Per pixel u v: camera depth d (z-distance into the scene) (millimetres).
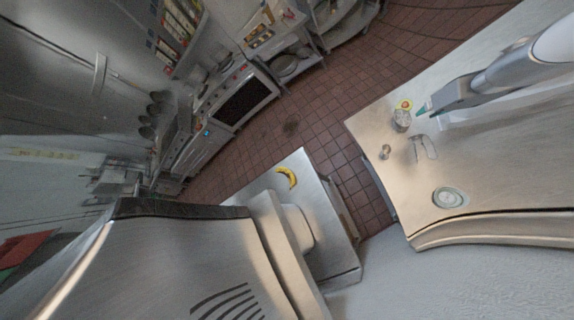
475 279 309
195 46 1400
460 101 250
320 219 740
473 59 537
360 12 1508
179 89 1829
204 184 2685
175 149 1961
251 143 2274
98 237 128
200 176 2800
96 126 1773
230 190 2317
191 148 2109
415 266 384
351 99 1679
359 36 1727
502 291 289
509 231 379
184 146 2116
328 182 1377
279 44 1311
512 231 378
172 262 158
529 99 438
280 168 851
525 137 452
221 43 1497
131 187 3427
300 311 285
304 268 328
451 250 389
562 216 412
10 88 1490
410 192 571
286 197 846
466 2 1278
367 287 425
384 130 676
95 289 119
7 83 1468
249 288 242
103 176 3034
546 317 262
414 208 547
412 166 583
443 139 519
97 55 1347
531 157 441
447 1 1341
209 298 168
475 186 459
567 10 499
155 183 2287
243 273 258
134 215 150
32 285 167
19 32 1283
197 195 2758
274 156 2040
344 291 491
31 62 1379
